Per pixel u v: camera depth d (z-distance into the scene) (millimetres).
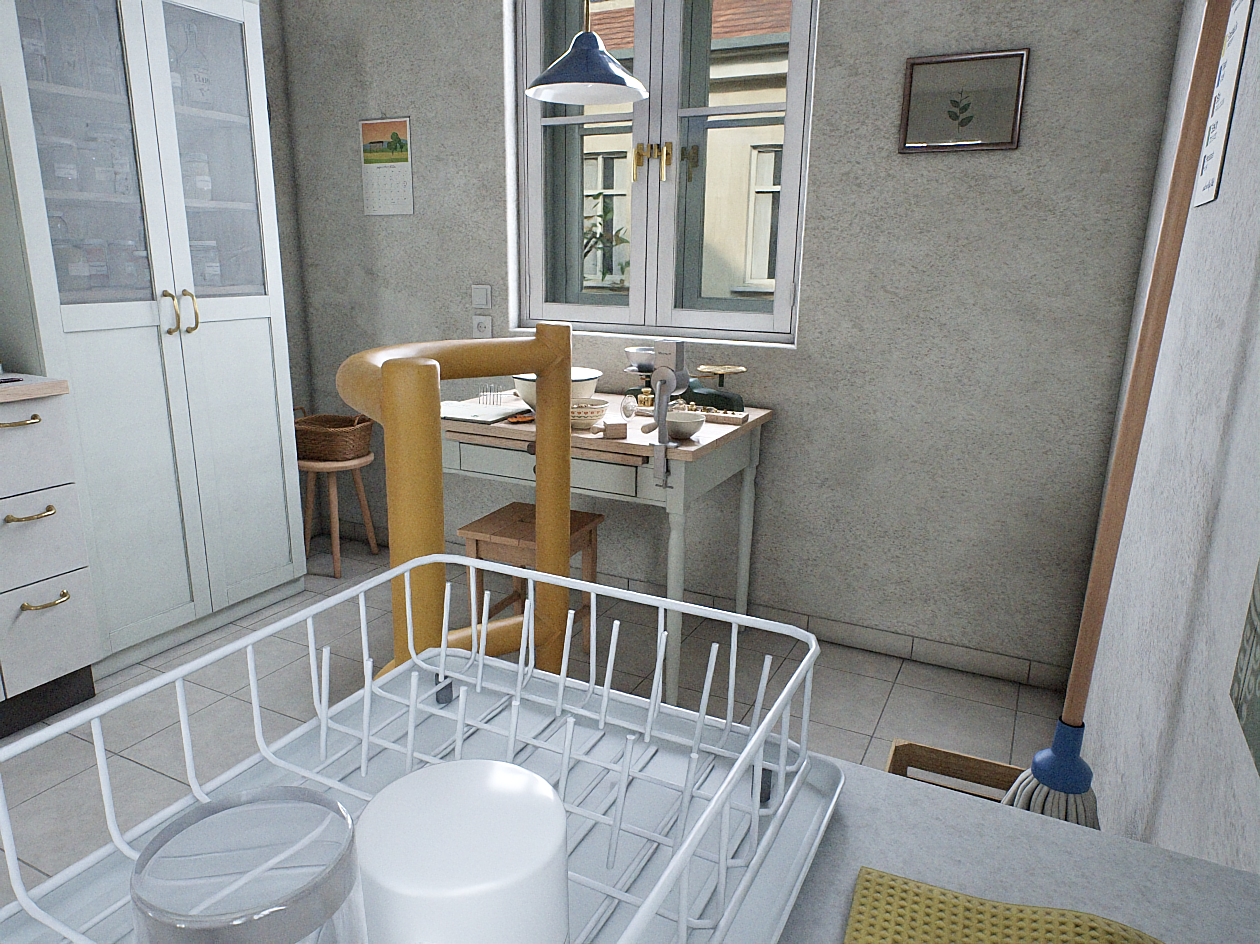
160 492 2557
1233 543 749
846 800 524
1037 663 2490
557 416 1868
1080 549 2376
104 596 2443
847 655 2691
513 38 2881
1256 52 981
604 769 502
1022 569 2459
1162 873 465
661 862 464
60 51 2154
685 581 2982
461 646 1869
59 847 1787
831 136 2437
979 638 2559
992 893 449
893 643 2677
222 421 2718
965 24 2224
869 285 2479
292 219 3413
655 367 2112
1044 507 2395
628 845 477
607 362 2932
